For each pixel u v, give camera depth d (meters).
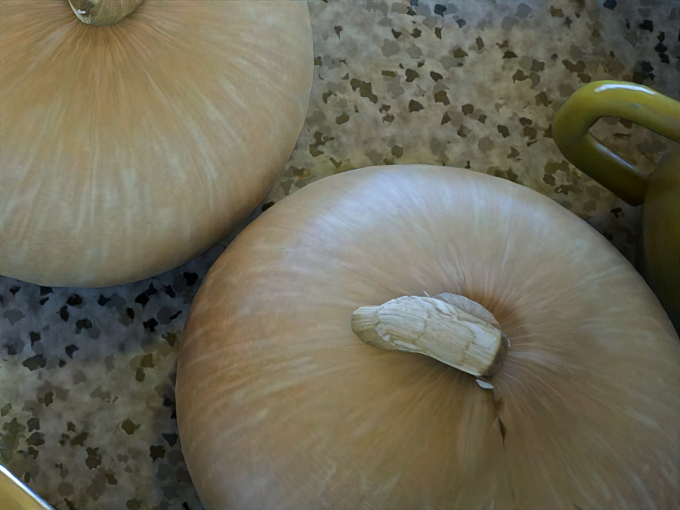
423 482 0.303
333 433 0.307
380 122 0.391
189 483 0.361
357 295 0.317
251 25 0.340
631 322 0.323
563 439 0.308
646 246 0.360
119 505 0.358
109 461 0.361
